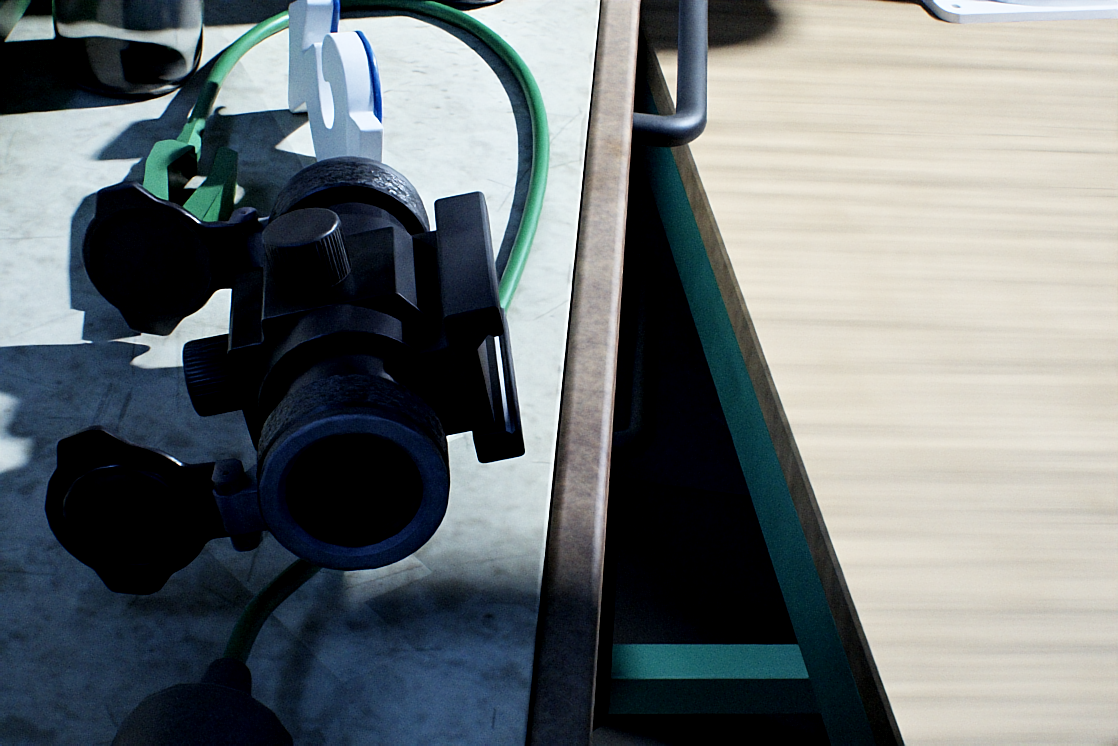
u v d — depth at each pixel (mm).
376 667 433
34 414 487
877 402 801
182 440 485
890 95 1003
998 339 845
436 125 614
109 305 525
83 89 609
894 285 869
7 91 603
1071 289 881
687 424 2066
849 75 1014
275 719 382
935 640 697
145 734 371
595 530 476
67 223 552
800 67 1016
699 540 1927
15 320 516
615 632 1817
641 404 891
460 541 468
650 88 1013
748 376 842
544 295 549
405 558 461
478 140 609
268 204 570
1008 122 994
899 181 938
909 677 681
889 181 937
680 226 957
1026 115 1001
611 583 1023
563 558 467
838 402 799
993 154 967
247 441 488
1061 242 911
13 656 424
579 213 588
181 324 522
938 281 875
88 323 518
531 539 471
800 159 944
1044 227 919
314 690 426
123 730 378
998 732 665
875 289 865
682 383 2120
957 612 709
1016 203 933
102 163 578
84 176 571
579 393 516
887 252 889
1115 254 908
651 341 930
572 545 470
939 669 686
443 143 606
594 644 447
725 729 1737
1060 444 792
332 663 433
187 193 570
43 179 568
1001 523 750
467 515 475
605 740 1713
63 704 415
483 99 629
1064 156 973
